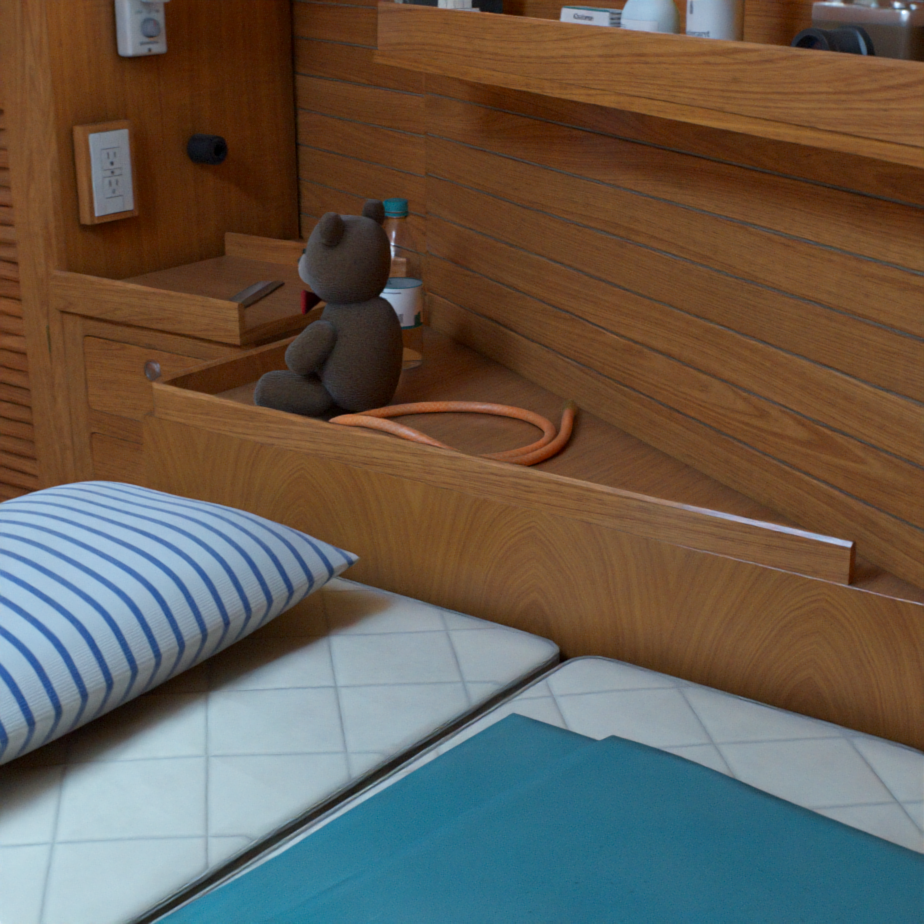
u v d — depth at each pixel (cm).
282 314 217.8
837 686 148.1
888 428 145.7
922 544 143.7
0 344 242.8
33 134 225.3
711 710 149.9
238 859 128.4
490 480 166.2
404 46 186.7
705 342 171.0
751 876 120.5
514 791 132.8
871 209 143.5
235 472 188.7
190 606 150.1
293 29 259.3
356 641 164.2
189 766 139.9
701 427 174.0
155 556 152.2
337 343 187.6
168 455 195.0
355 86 244.4
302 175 265.6
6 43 223.8
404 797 133.4
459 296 226.0
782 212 155.5
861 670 146.2
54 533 153.7
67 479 240.9
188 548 154.8
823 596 146.6
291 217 266.3
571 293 196.2
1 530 154.6
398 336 192.2
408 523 174.5
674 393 178.0
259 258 251.4
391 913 116.8
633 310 183.5
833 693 148.6
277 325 215.2
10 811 133.1
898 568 147.2
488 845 125.2
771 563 148.9
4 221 234.7
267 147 258.9
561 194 195.0
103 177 230.0
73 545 151.7
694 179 168.5
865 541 151.1
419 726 147.7
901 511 145.7
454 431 188.4
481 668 158.6
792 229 154.4
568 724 147.5
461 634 166.1
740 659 153.7
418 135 231.6
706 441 173.5
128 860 126.7
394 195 239.7
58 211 228.1
